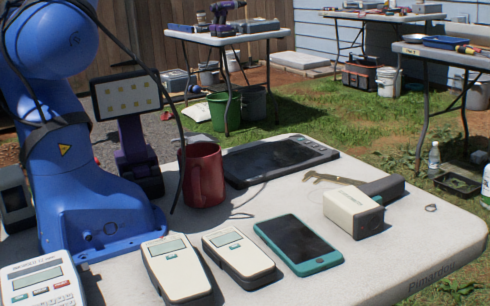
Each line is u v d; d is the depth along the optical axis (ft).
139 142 2.924
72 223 2.239
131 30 17.231
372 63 14.773
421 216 2.426
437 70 13.966
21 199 2.581
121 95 2.707
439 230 2.276
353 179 2.909
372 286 1.928
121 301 1.969
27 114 2.110
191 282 1.904
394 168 8.872
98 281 2.119
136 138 2.933
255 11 19.648
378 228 2.300
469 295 5.219
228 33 10.188
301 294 1.929
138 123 2.928
